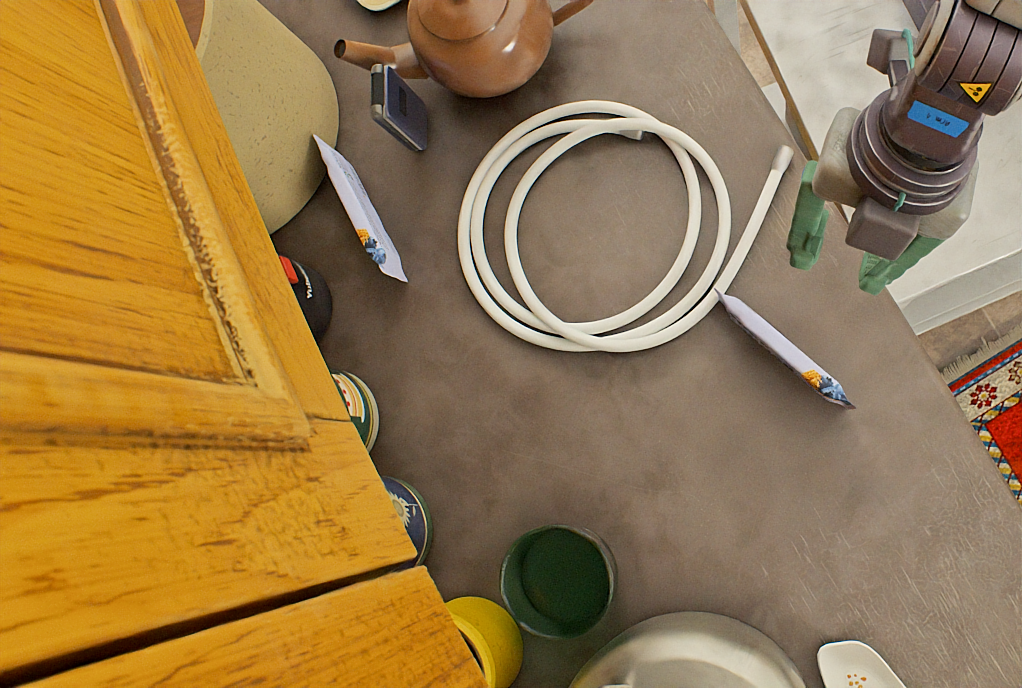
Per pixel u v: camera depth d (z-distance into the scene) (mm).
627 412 778
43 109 232
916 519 758
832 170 459
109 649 169
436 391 781
